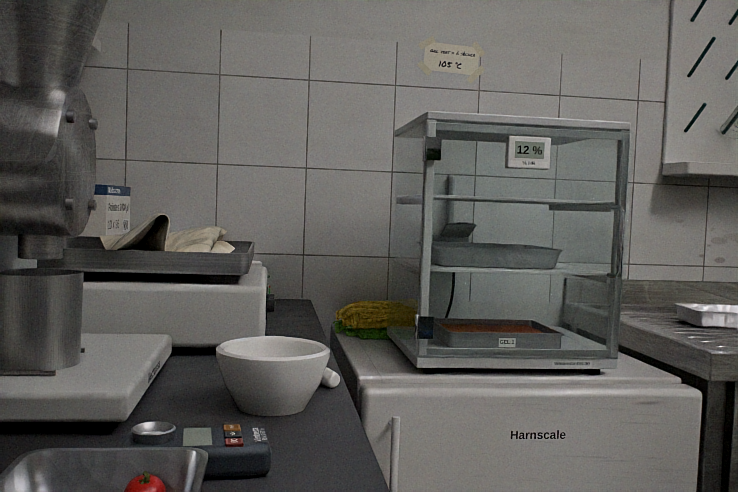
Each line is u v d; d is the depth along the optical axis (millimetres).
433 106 1679
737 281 1811
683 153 1756
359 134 1659
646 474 1132
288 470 580
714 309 1556
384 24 1652
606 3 1722
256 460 558
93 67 1571
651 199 1766
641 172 1759
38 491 498
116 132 1586
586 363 1181
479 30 1683
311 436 668
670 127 1747
